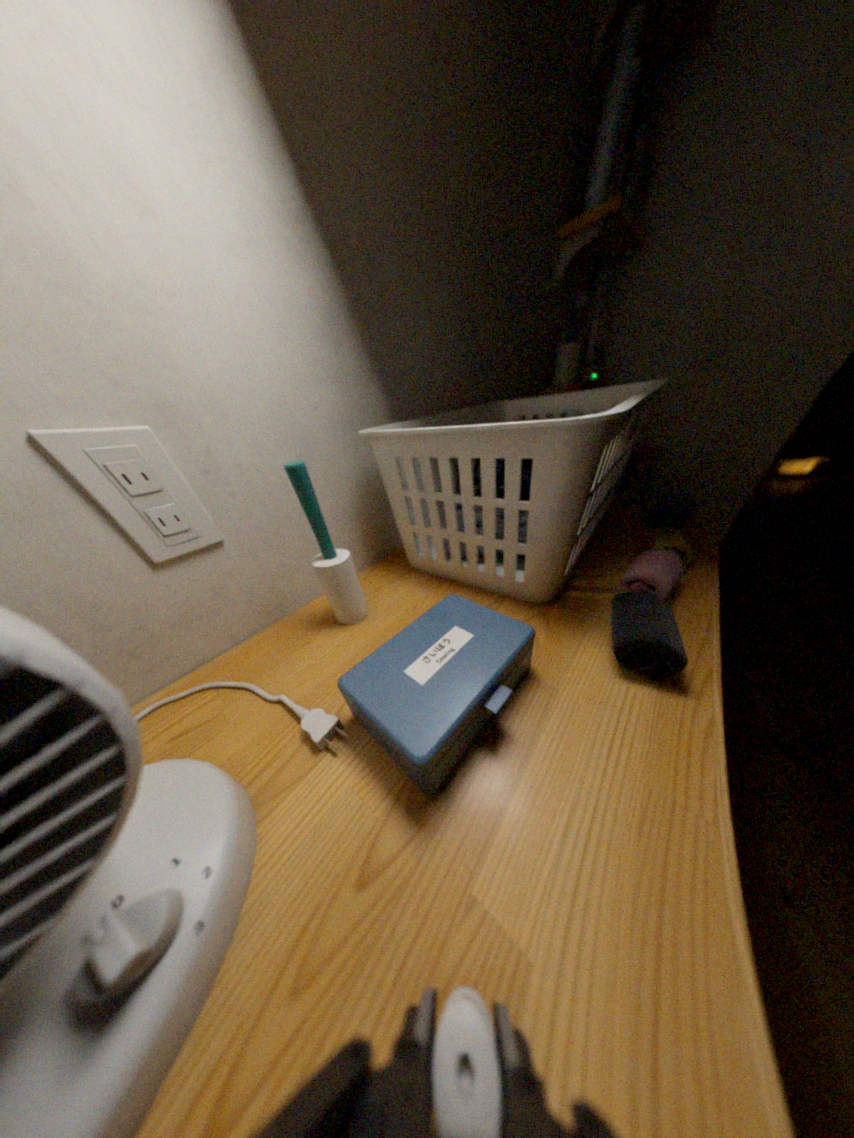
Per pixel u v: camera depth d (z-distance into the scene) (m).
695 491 1.087
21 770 0.105
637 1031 0.142
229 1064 0.149
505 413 0.655
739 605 1.496
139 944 0.140
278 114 0.303
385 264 0.411
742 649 1.276
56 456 0.244
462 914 0.170
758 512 2.306
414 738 0.197
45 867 0.138
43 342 0.233
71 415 0.247
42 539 0.253
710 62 0.760
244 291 0.305
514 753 0.237
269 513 0.379
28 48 0.220
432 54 0.402
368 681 0.242
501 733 0.252
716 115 0.774
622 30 0.604
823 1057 0.599
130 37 0.244
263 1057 0.149
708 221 0.825
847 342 0.802
